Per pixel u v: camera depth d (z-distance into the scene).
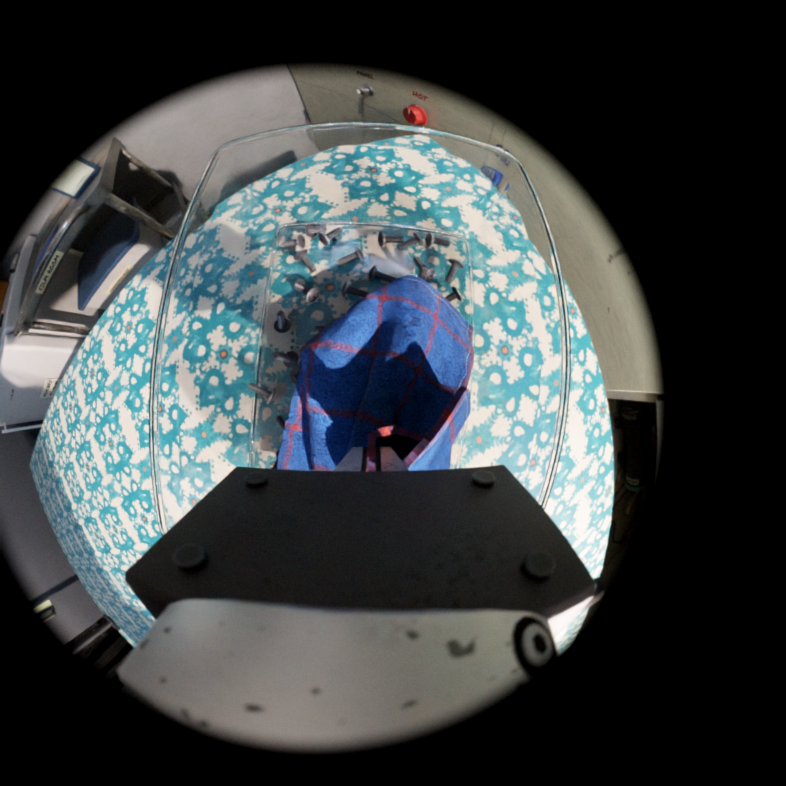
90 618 0.440
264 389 0.199
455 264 0.162
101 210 0.463
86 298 0.450
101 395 0.280
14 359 0.292
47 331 0.391
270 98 0.342
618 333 0.137
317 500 0.052
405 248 0.174
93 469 0.301
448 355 0.159
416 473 0.059
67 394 0.311
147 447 0.262
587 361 0.152
